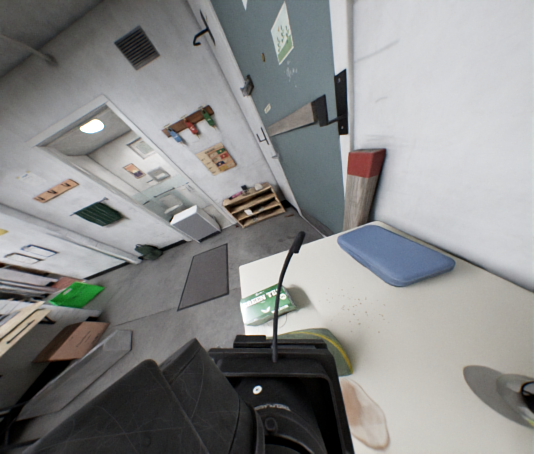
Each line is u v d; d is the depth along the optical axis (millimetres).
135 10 904
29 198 1602
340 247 460
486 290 273
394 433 198
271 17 411
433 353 238
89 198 1708
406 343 258
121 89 1132
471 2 158
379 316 301
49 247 2137
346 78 312
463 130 218
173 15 937
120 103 1186
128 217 1981
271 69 558
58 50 963
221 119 1367
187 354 57
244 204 1977
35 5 765
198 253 2049
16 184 1485
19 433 989
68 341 1269
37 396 951
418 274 283
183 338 1093
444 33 184
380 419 210
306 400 87
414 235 420
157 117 1284
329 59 336
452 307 272
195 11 893
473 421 185
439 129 241
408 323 277
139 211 1928
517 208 217
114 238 2211
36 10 783
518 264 254
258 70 649
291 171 1110
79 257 2385
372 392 231
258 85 737
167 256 2357
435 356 235
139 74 1092
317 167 701
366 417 215
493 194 230
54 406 974
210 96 1241
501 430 175
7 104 1095
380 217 506
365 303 328
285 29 392
